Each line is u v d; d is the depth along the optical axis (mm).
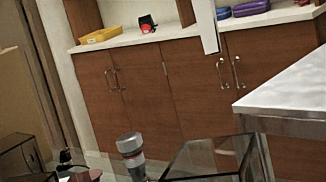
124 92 2469
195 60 2011
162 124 2326
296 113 829
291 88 932
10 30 3226
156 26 2447
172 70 2138
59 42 3015
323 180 1739
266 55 1736
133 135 595
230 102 1945
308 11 1559
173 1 2384
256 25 1710
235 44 1824
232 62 1819
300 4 1676
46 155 824
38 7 2956
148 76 2279
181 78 2113
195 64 2019
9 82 780
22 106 796
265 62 1750
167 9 2435
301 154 1772
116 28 2597
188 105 2139
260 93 962
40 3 2927
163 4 2444
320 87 886
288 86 948
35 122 811
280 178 1887
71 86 3072
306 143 1738
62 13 3034
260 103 908
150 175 663
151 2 2505
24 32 3016
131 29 2675
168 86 2196
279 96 911
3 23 3296
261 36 1723
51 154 831
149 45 2196
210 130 2089
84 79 2713
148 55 2226
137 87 2372
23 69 798
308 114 809
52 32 2982
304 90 898
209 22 406
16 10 2999
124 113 2534
